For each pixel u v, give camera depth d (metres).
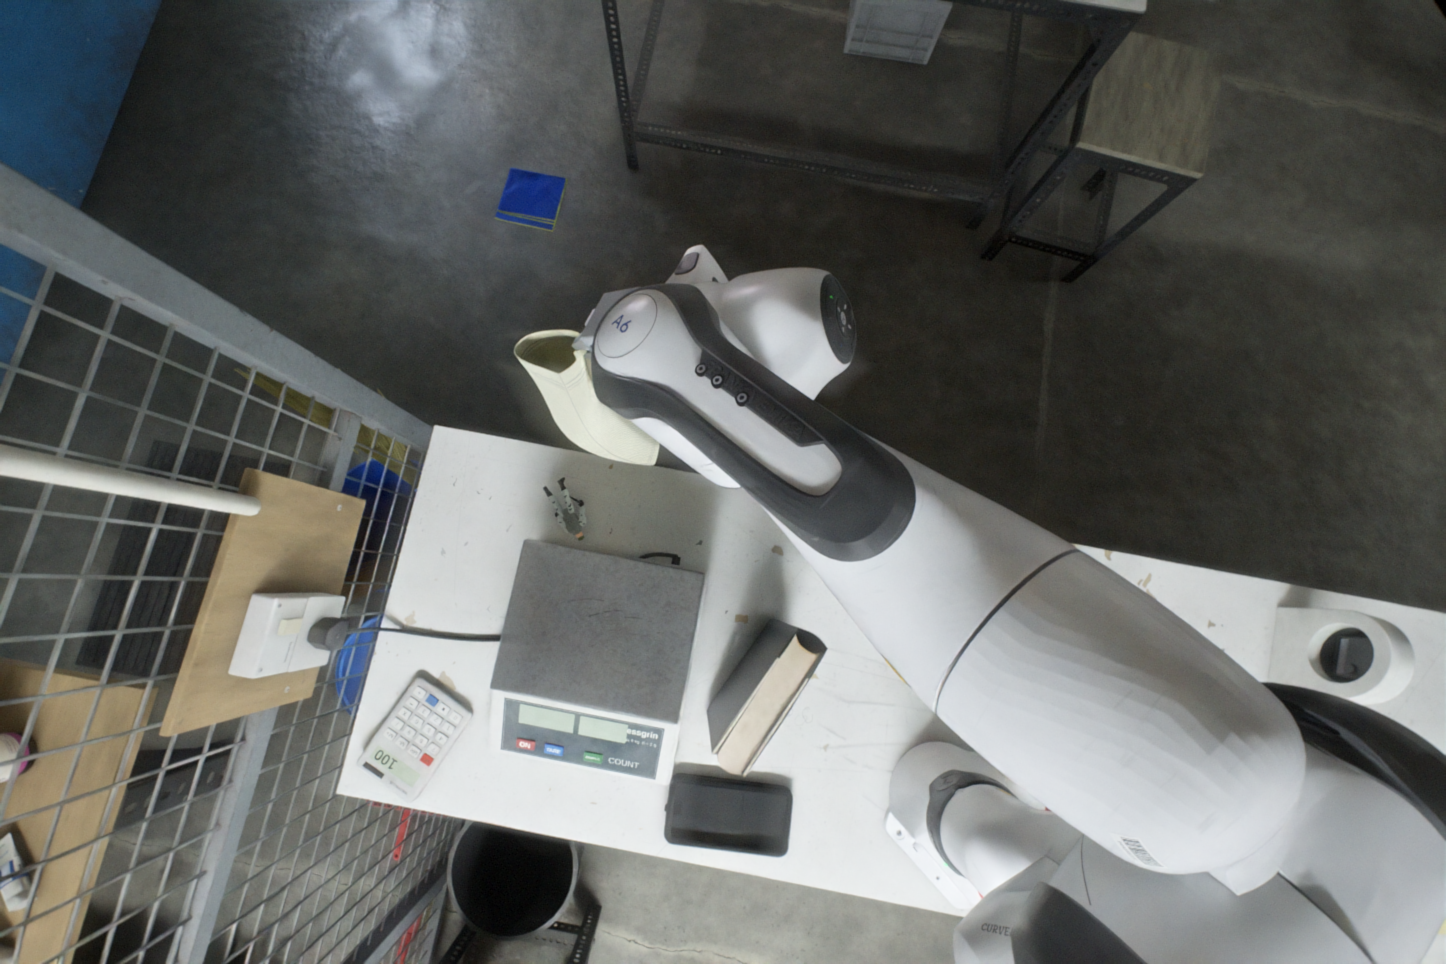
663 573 0.787
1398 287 1.990
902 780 0.830
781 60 2.097
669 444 0.427
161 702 1.731
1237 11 2.153
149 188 1.987
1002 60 2.109
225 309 0.565
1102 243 1.837
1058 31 2.130
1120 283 1.980
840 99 2.076
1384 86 2.114
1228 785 0.206
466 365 1.904
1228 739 0.210
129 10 2.001
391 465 1.298
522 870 1.577
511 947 1.642
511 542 0.901
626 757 0.802
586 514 0.909
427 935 1.504
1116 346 1.944
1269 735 0.211
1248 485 1.876
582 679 0.765
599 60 2.087
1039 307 1.962
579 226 1.986
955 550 0.274
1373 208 2.035
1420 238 2.020
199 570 1.788
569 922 1.654
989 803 0.666
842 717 0.867
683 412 0.340
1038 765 0.243
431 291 1.943
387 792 0.843
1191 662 0.227
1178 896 0.244
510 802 0.843
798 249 1.983
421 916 1.604
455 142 2.029
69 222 0.427
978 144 2.055
